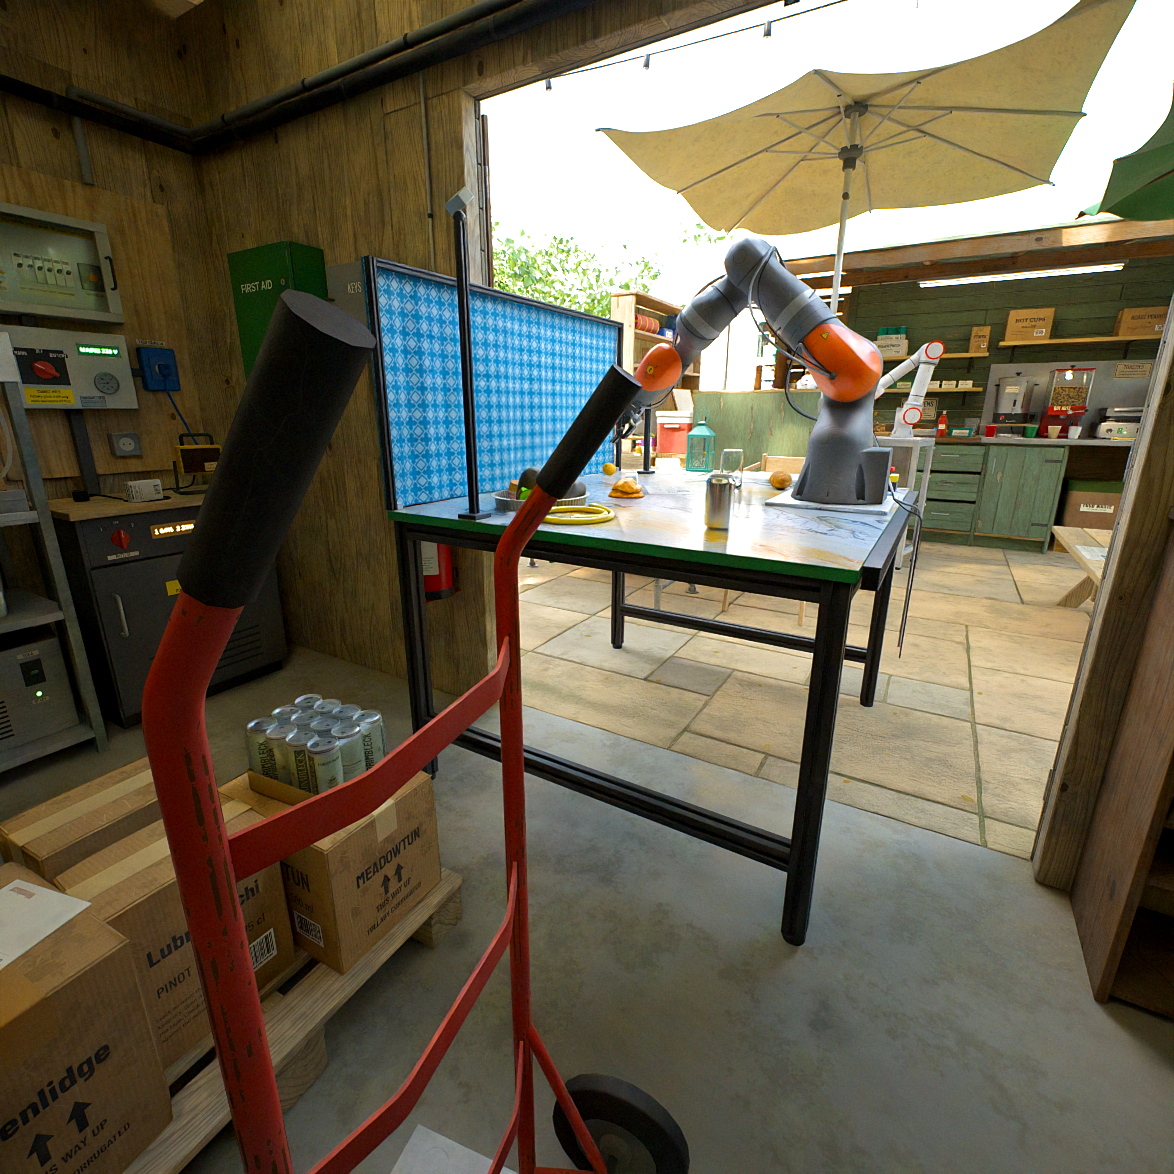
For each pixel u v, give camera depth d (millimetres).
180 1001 909
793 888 1223
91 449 2194
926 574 4136
